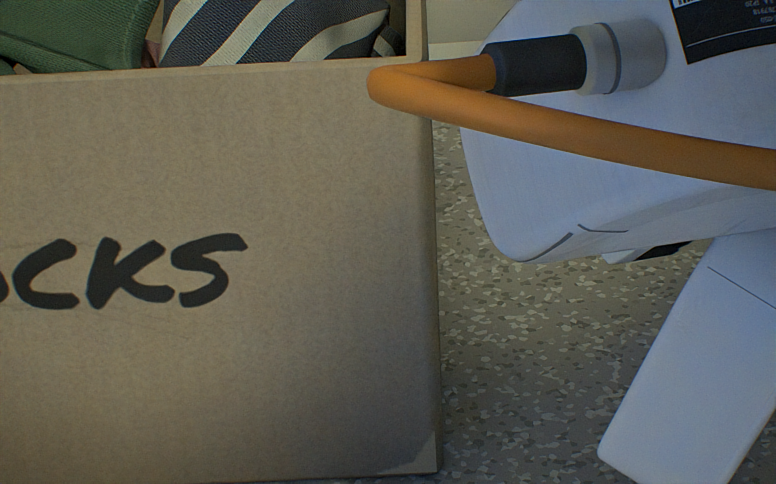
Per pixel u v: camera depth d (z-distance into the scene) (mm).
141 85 569
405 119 573
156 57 670
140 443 624
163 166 580
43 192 584
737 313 437
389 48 694
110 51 650
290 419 620
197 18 654
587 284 716
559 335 691
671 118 348
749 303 436
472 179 398
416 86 330
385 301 601
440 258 736
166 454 626
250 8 659
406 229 589
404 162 579
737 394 449
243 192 584
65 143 577
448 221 757
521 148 380
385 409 618
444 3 860
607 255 462
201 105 572
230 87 569
